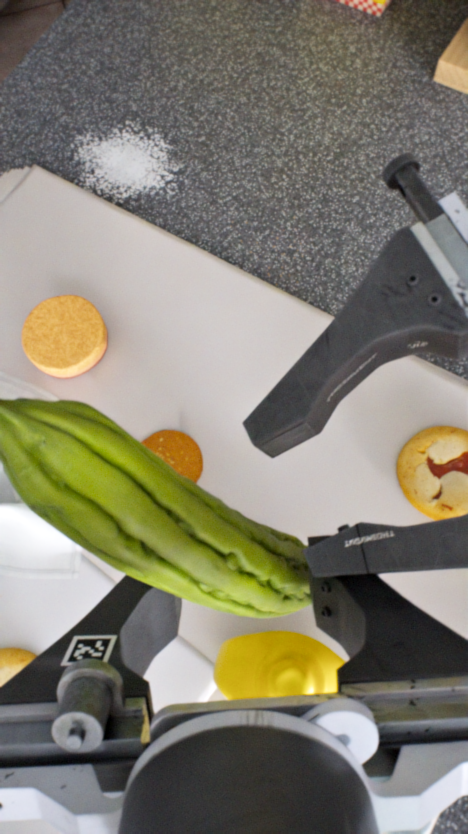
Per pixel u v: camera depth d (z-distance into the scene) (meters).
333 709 0.136
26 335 0.606
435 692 0.157
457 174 0.677
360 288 0.207
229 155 0.704
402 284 0.202
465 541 0.180
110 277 0.652
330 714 0.135
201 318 0.629
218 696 0.512
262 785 0.116
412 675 0.161
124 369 0.616
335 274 0.645
